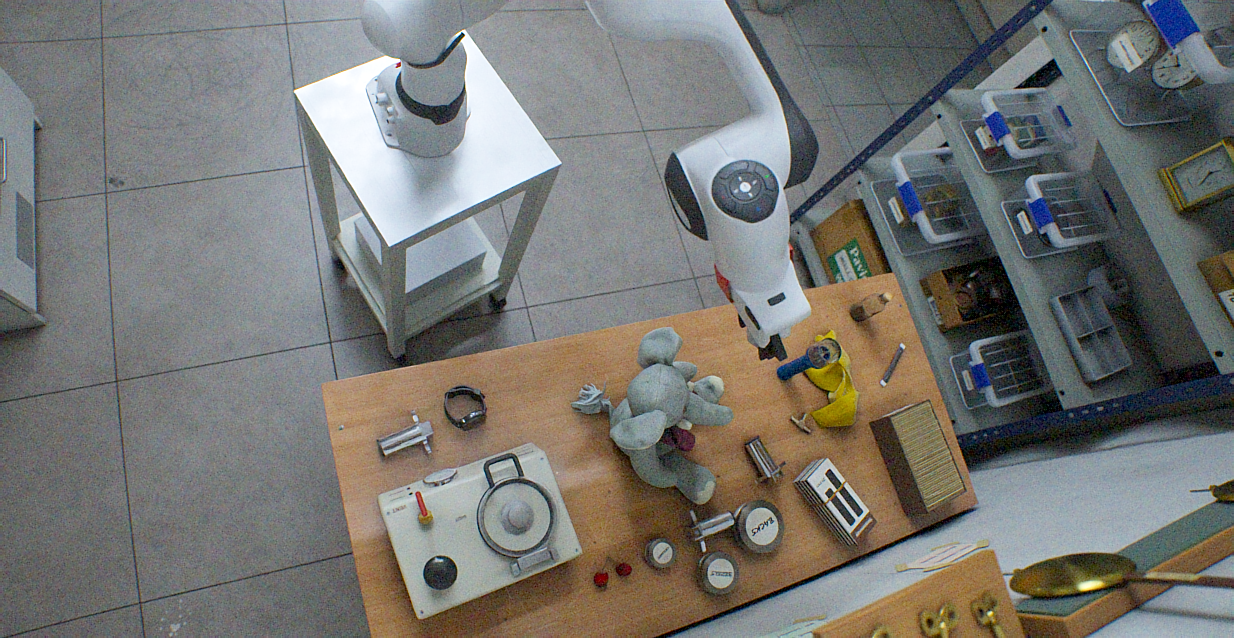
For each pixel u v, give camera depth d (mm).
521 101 2307
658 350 973
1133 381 1494
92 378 1658
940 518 1194
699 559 1049
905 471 1151
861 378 1246
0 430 1558
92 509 1560
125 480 1604
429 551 879
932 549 1026
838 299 1292
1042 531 907
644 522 1046
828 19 2917
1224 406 1432
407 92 1099
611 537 1025
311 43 2165
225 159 1954
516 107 1320
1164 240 1178
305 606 1627
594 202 2248
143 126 1916
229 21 2111
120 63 1961
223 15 2113
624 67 2482
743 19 666
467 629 926
